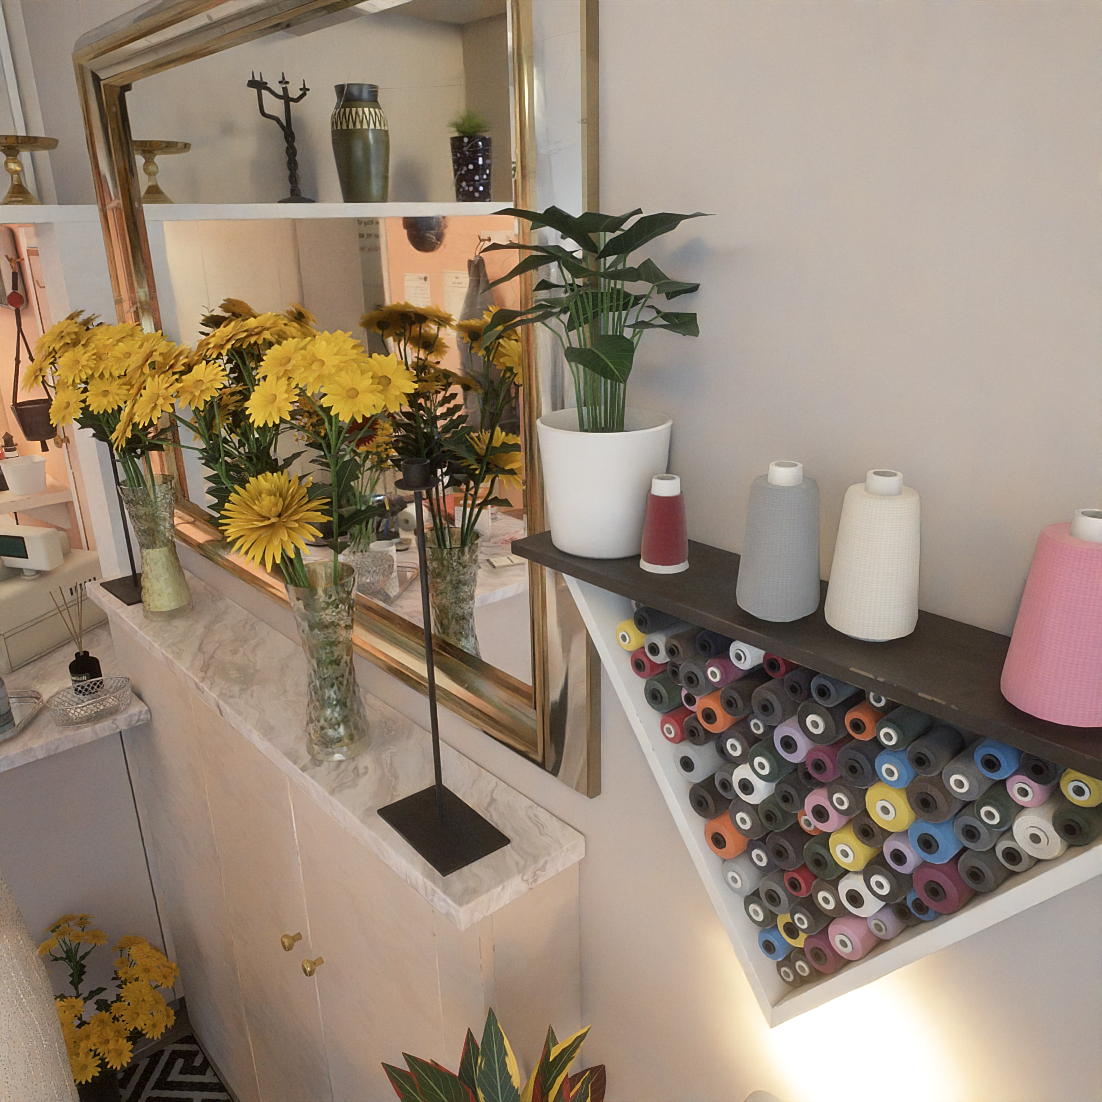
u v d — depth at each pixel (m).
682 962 0.990
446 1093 0.870
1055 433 0.579
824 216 0.660
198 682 1.438
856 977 0.697
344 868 1.250
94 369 1.400
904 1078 0.797
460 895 0.973
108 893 2.041
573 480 0.760
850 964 0.719
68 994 2.035
